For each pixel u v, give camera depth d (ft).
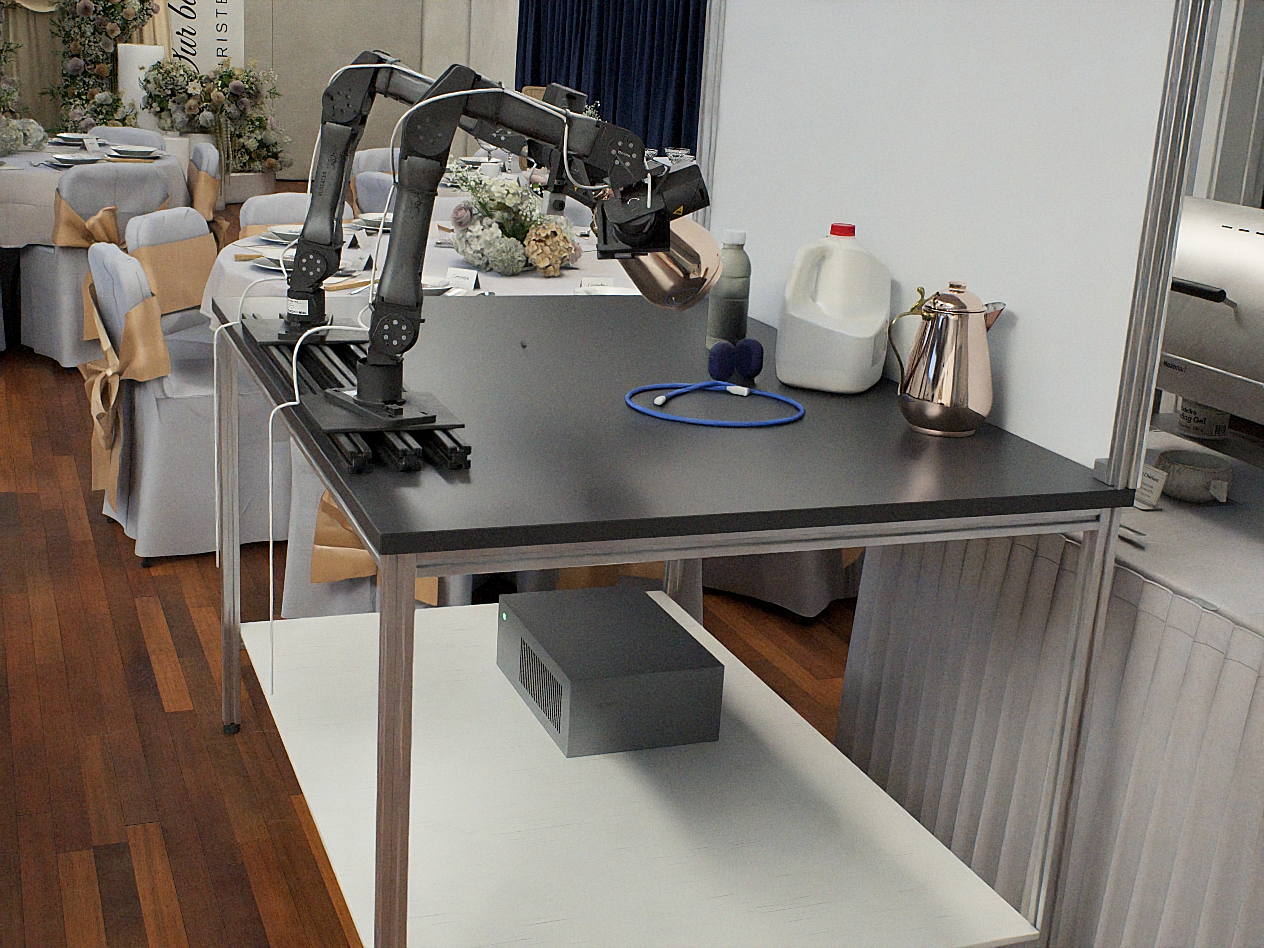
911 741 9.476
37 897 8.765
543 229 14.710
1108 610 7.726
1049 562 8.188
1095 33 7.159
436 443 6.919
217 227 23.395
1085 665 7.259
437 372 8.440
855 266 8.448
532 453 7.014
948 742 9.088
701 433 7.527
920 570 9.225
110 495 13.915
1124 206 7.030
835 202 9.439
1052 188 7.501
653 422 7.677
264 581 13.671
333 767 8.816
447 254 15.826
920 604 9.274
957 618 8.908
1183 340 8.597
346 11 42.180
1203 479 8.635
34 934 8.424
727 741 9.429
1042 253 7.596
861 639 9.925
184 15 38.223
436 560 6.002
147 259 15.617
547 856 8.026
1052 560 8.166
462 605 12.483
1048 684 8.198
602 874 7.890
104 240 20.095
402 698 6.085
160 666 11.836
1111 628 7.734
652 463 6.972
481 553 6.033
